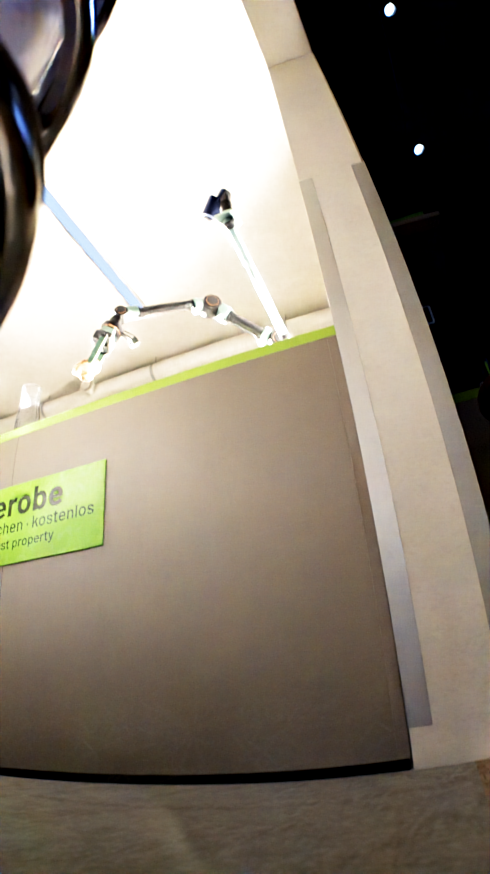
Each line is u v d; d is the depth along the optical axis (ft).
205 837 1.407
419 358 3.528
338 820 1.496
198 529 3.625
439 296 7.050
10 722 3.527
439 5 10.433
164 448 4.026
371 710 2.738
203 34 7.178
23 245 0.757
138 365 14.807
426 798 1.642
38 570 4.005
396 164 14.961
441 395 3.356
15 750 3.414
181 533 3.662
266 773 2.816
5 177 0.640
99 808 2.023
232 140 9.041
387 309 3.800
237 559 3.425
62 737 3.331
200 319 13.387
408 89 12.686
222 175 9.720
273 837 1.348
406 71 12.194
